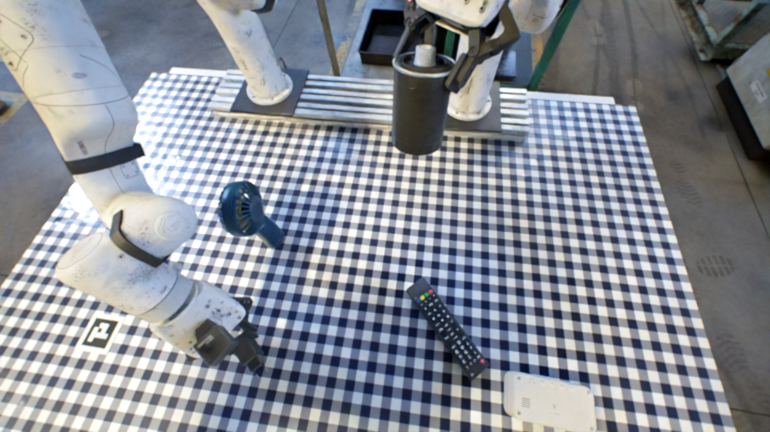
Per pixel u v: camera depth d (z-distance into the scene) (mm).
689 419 507
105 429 526
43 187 1673
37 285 648
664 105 1802
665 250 640
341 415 525
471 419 516
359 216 699
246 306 541
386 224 687
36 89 304
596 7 2260
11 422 535
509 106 784
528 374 513
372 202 714
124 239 359
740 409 1119
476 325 584
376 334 582
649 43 2058
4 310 626
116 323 606
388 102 804
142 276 386
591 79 1919
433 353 564
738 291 1309
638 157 748
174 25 2323
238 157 787
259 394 543
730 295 1302
